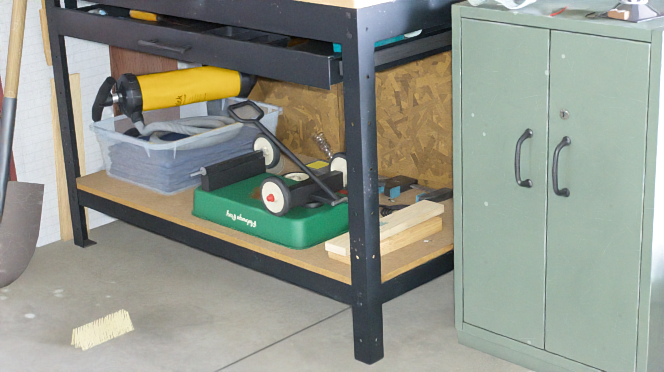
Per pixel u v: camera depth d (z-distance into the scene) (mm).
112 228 3605
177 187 3278
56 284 3218
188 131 3357
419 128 3289
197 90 3497
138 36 2950
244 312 2999
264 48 2629
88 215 3556
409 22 2563
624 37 2247
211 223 3042
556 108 2401
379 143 3415
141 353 2808
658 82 2221
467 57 2528
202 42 2778
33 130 3413
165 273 3257
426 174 3317
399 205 3095
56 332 2935
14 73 3209
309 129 3610
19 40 3212
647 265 2347
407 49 2675
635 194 2323
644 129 2269
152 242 3481
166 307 3046
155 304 3067
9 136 3208
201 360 2761
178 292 3132
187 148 3241
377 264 2647
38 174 3447
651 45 2212
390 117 3356
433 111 3236
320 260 2779
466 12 2498
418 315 2939
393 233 2825
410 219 2865
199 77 3501
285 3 2582
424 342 2799
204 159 3329
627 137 2301
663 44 2196
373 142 2554
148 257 3373
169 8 2876
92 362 2774
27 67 3367
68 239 3528
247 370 2704
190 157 3293
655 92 2231
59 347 2856
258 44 2642
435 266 2808
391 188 3150
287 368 2705
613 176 2348
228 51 2720
